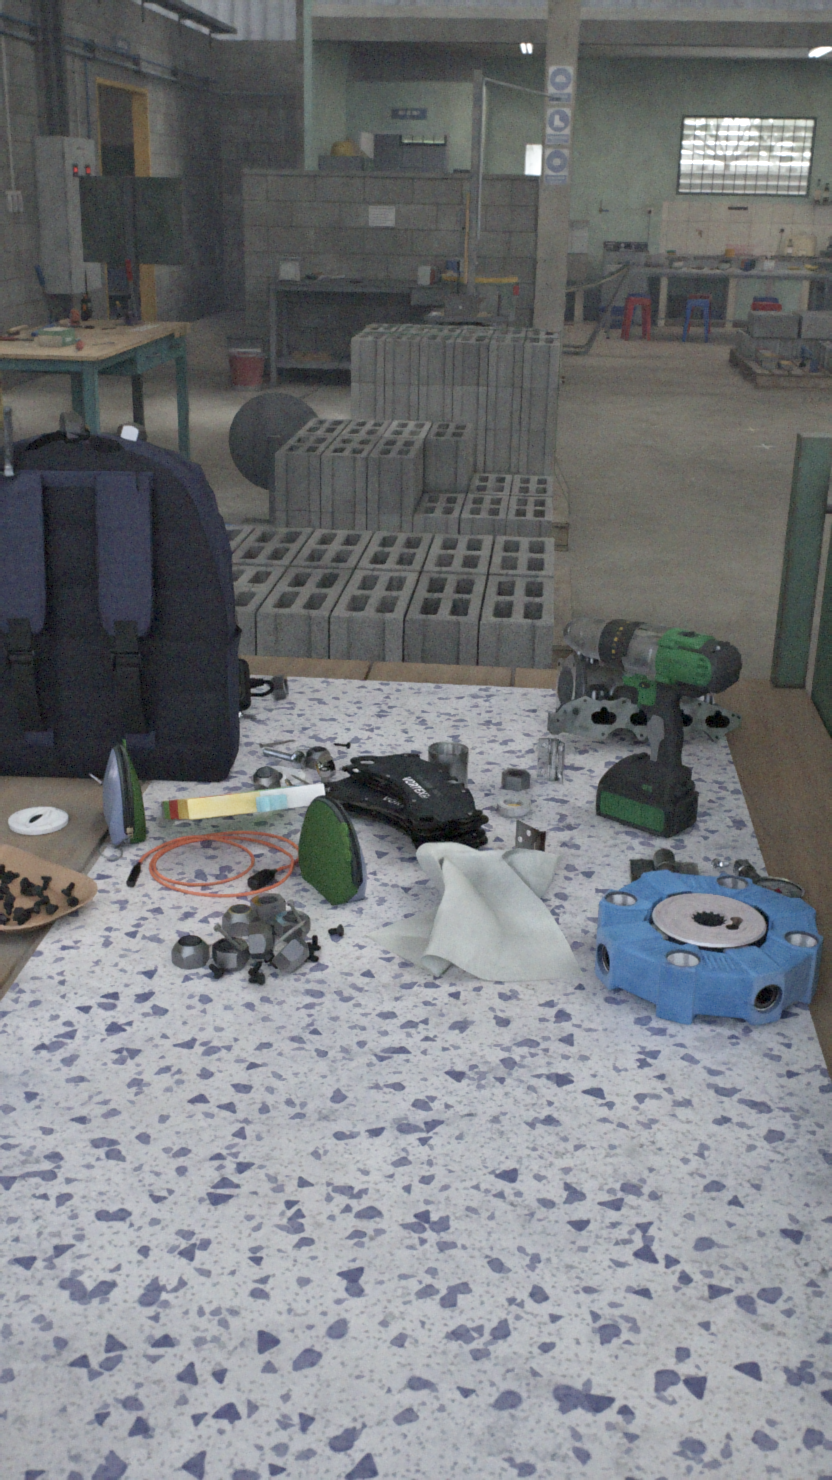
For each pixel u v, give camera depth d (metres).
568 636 1.640
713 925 1.334
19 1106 1.122
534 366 6.510
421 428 5.516
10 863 1.507
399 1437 0.832
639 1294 0.943
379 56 17.614
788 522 2.060
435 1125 1.109
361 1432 0.835
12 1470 0.805
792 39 13.400
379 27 13.682
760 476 8.480
